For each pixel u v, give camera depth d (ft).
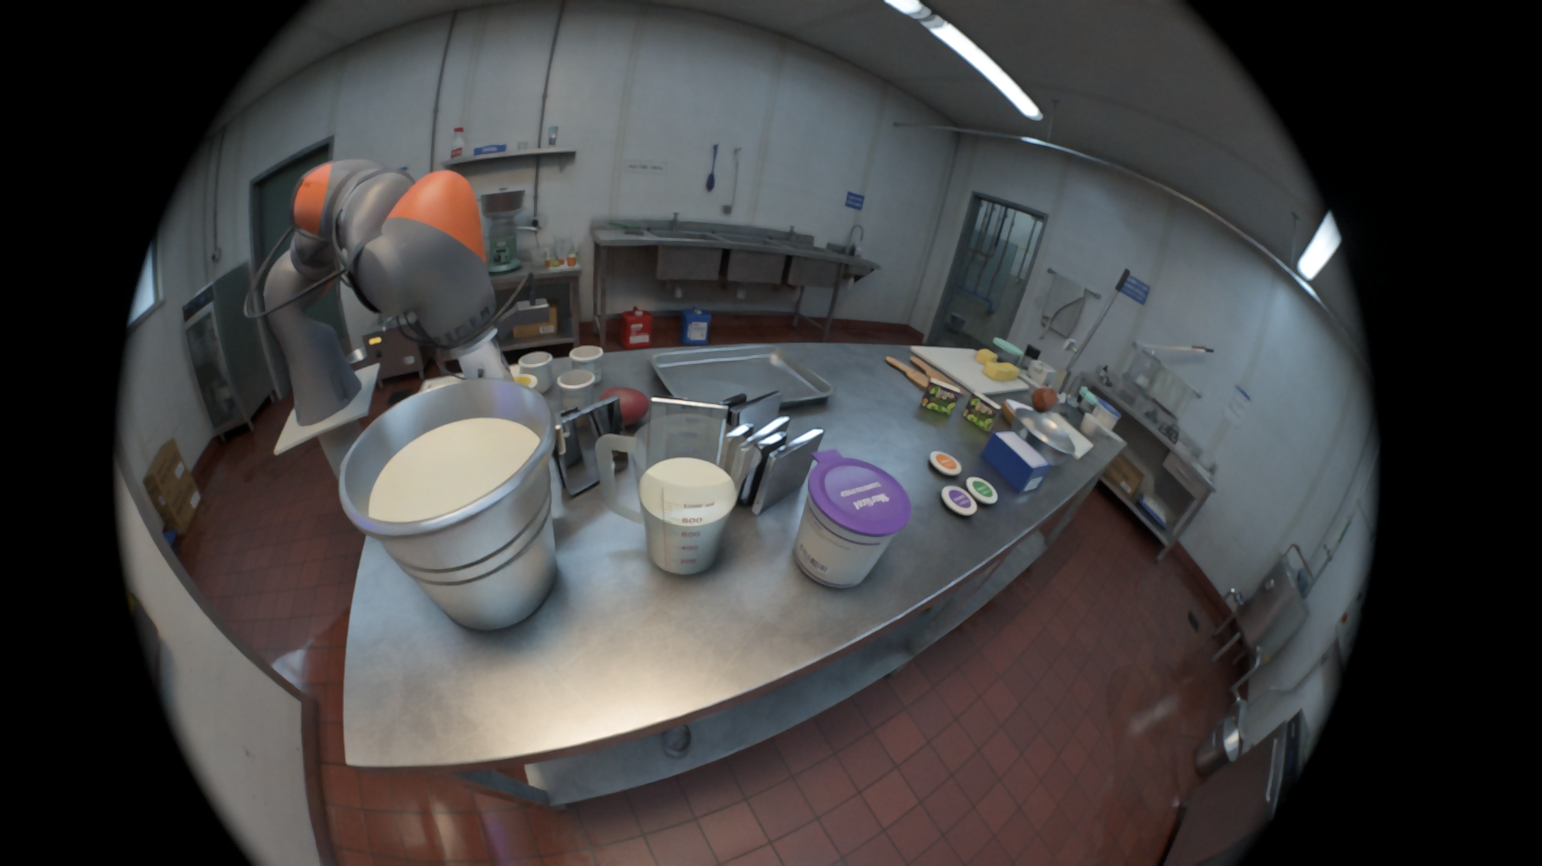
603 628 1.223
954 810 2.635
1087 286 8.234
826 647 1.304
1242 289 3.228
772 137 8.596
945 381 3.557
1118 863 1.288
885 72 7.496
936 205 12.153
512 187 6.742
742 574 1.513
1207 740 1.920
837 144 9.348
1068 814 2.252
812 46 6.830
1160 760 2.330
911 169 10.753
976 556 1.770
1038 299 9.994
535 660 1.067
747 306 11.934
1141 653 4.096
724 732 2.762
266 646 1.846
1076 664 4.070
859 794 2.857
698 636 1.271
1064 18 1.614
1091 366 8.821
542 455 0.928
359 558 3.566
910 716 3.575
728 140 8.253
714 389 2.645
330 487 4.223
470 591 0.908
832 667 3.376
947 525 1.928
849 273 12.721
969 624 4.647
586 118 6.441
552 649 1.115
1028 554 4.969
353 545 3.666
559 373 2.536
